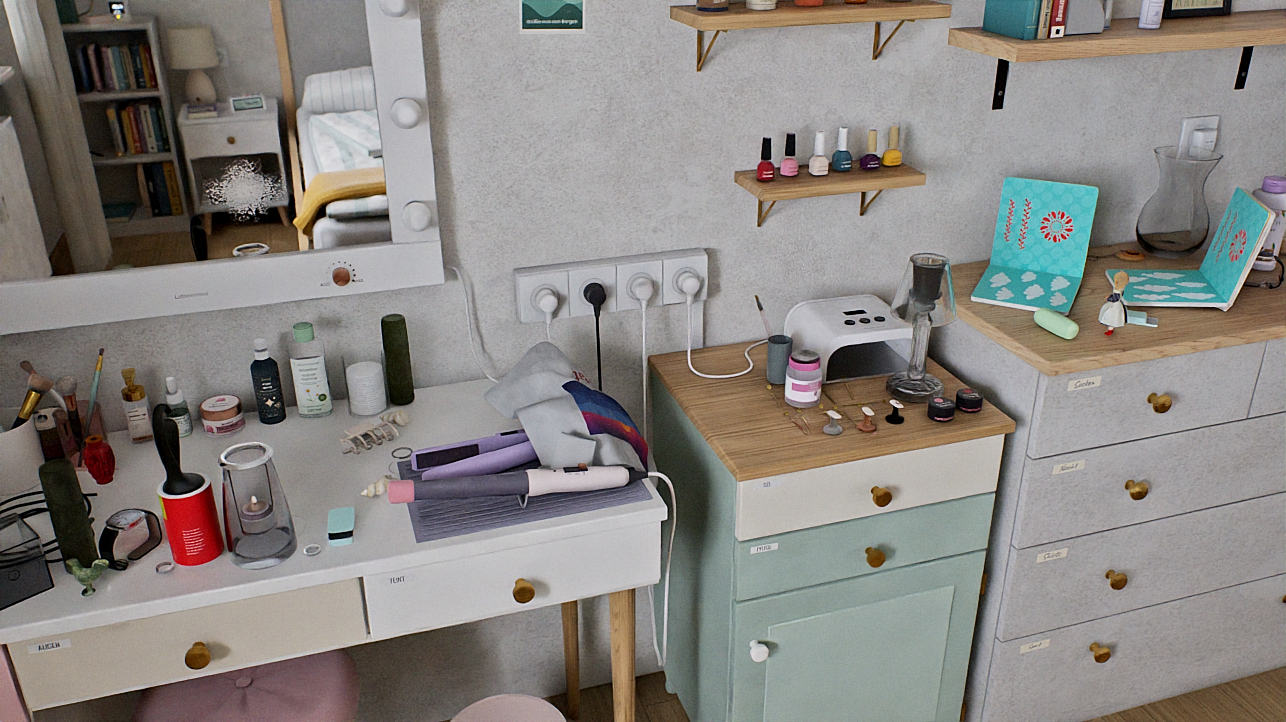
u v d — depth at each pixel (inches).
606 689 88.45
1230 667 85.53
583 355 75.82
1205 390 71.54
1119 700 85.17
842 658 71.41
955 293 76.18
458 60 64.90
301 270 65.38
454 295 70.98
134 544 55.65
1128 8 78.07
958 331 75.14
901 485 66.92
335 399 71.38
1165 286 75.85
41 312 61.71
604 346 76.05
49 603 51.31
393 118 61.69
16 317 61.40
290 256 64.85
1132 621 79.23
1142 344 68.08
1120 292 67.75
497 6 64.32
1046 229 77.54
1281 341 71.88
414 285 68.00
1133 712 85.72
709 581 70.95
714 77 70.39
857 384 72.01
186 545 53.08
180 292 63.68
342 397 71.48
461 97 65.85
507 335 73.36
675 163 72.02
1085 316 72.25
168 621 52.41
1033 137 80.09
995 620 75.77
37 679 51.50
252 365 65.93
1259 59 83.66
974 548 71.26
